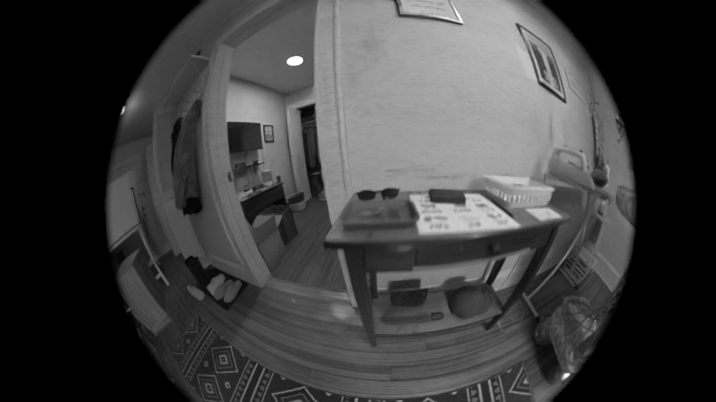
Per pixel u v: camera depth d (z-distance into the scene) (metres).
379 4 0.253
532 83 0.283
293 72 1.609
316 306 0.872
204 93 0.394
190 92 0.377
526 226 0.237
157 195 0.696
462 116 0.449
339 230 0.323
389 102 0.465
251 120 1.652
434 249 0.315
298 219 2.273
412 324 0.547
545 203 0.308
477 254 0.312
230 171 0.757
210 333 0.392
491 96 0.388
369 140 0.526
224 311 0.637
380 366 0.484
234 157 1.463
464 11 0.193
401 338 0.636
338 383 0.385
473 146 0.486
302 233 1.853
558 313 0.205
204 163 0.618
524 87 0.314
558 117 0.296
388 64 0.403
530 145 0.424
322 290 1.009
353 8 0.271
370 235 0.296
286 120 2.580
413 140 0.511
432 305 0.626
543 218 0.244
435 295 0.681
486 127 0.447
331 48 0.369
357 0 0.241
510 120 0.408
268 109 1.980
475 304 0.489
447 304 0.610
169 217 0.596
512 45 0.215
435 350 0.522
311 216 2.351
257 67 1.102
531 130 0.395
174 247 1.010
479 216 0.317
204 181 0.673
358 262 0.336
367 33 0.343
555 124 0.324
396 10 0.267
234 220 0.797
